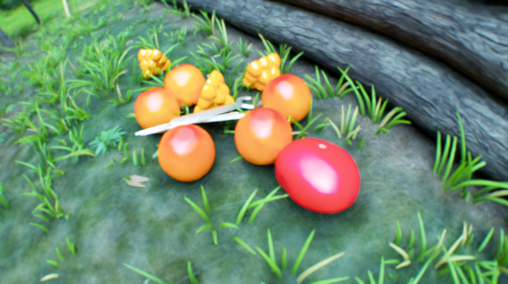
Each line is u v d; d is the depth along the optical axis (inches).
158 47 29.44
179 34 31.55
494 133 9.97
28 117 22.39
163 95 16.62
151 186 14.91
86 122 20.52
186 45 29.01
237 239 11.39
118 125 19.54
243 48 26.55
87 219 13.45
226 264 11.31
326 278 10.36
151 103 16.20
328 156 11.51
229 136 17.25
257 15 24.04
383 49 15.16
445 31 10.41
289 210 13.01
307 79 21.17
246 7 25.24
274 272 10.84
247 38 28.39
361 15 14.99
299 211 12.91
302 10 20.47
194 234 12.53
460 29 9.64
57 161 17.36
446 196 12.15
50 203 14.42
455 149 12.76
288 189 11.79
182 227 12.86
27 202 14.56
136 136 18.29
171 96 17.13
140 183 15.14
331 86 20.18
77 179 15.80
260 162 14.01
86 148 18.01
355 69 17.04
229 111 19.13
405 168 13.93
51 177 15.89
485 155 10.65
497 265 8.82
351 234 11.67
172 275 11.04
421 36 12.07
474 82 11.31
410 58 13.86
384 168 14.13
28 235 12.56
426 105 13.29
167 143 13.09
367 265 10.47
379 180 13.61
